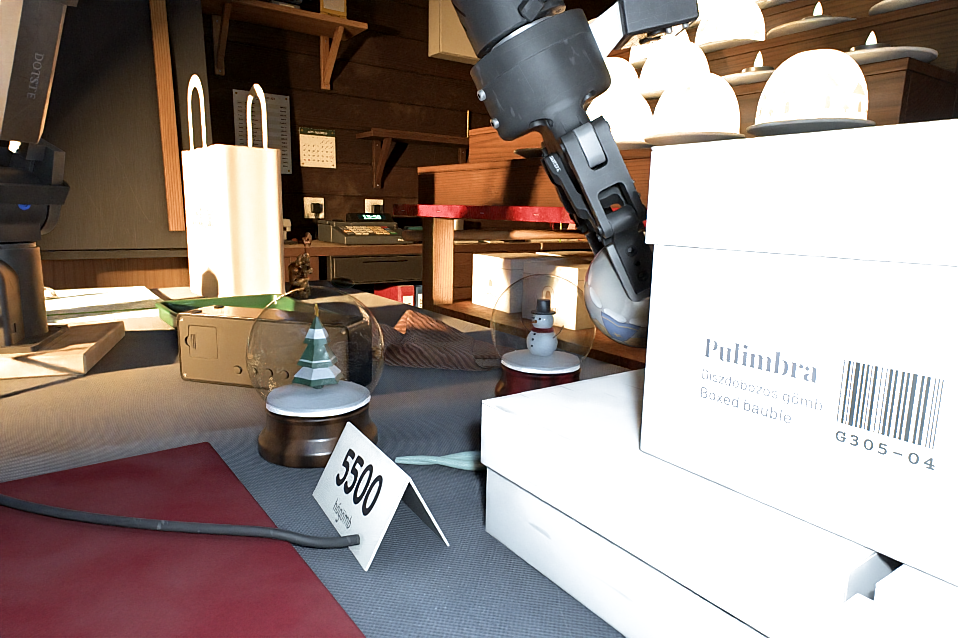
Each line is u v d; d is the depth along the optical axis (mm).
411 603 227
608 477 209
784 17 939
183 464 329
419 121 2740
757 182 170
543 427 237
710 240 184
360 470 282
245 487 306
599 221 323
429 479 330
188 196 959
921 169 139
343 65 2507
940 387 140
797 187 161
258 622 207
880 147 145
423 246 1187
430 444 379
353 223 2342
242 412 430
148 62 1748
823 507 164
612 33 355
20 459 346
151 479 311
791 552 158
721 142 178
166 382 497
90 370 527
